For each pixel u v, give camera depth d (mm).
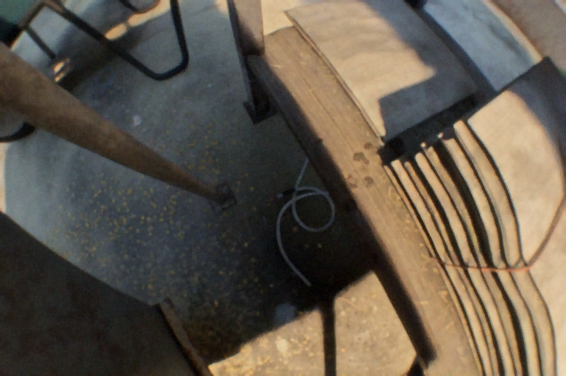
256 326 396
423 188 205
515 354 120
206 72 531
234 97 512
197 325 394
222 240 436
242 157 477
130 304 181
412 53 286
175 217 445
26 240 73
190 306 403
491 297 153
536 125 126
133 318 170
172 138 487
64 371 54
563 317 81
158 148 481
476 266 166
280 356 381
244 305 406
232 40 559
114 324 129
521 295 116
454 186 164
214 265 423
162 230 438
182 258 426
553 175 113
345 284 417
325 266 426
